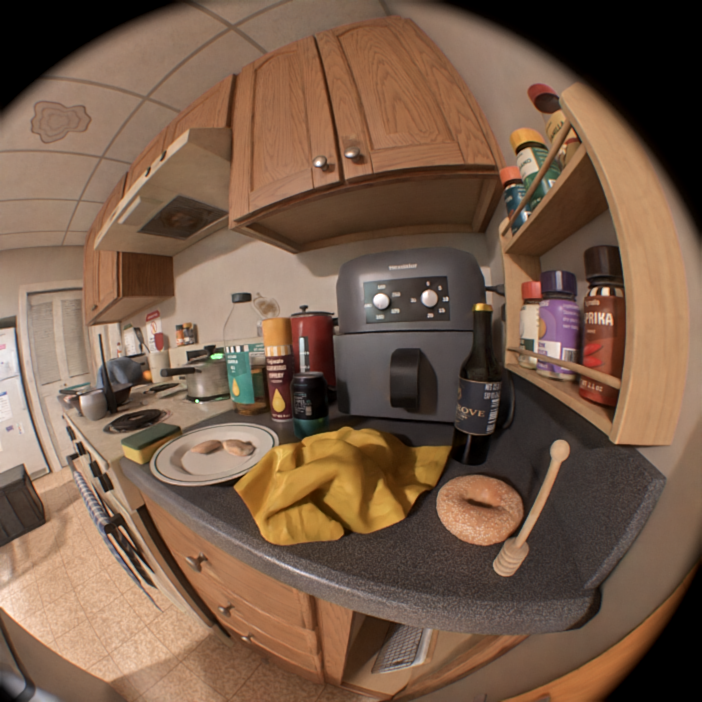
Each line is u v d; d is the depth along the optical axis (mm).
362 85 206
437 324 297
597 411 81
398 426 400
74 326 1838
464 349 288
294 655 310
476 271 264
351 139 276
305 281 742
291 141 323
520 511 141
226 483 267
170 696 299
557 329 146
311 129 294
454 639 256
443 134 206
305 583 150
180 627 620
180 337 1057
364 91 213
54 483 1474
